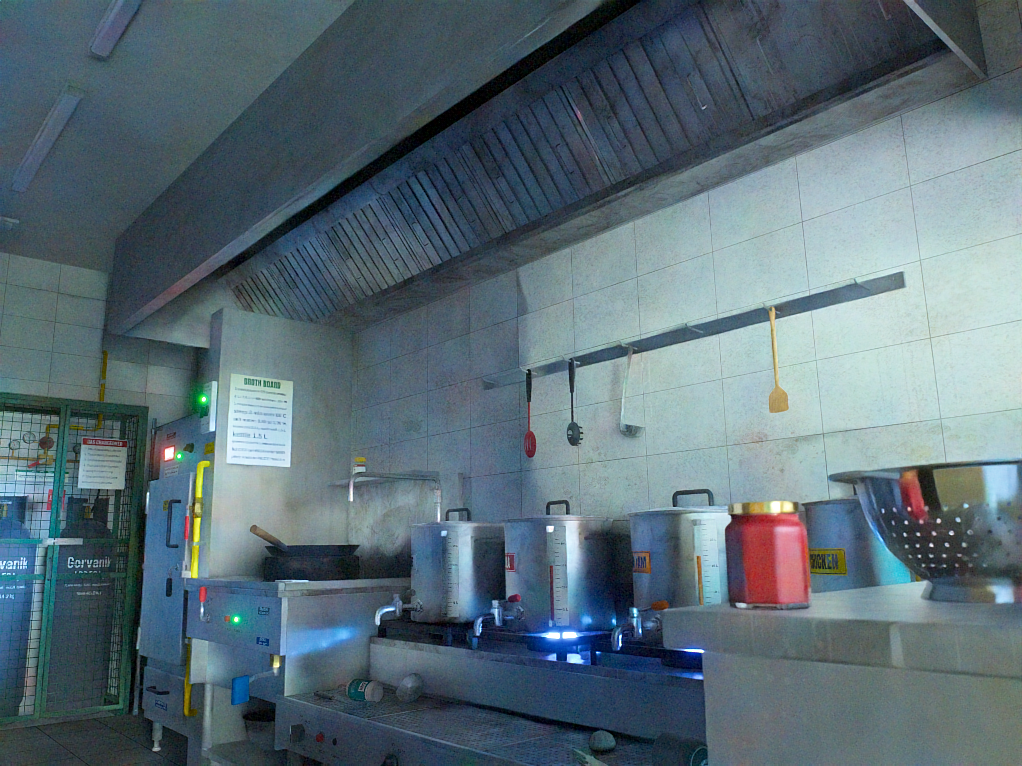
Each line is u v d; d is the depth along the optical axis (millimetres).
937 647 562
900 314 2005
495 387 3157
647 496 2540
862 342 2071
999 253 1846
